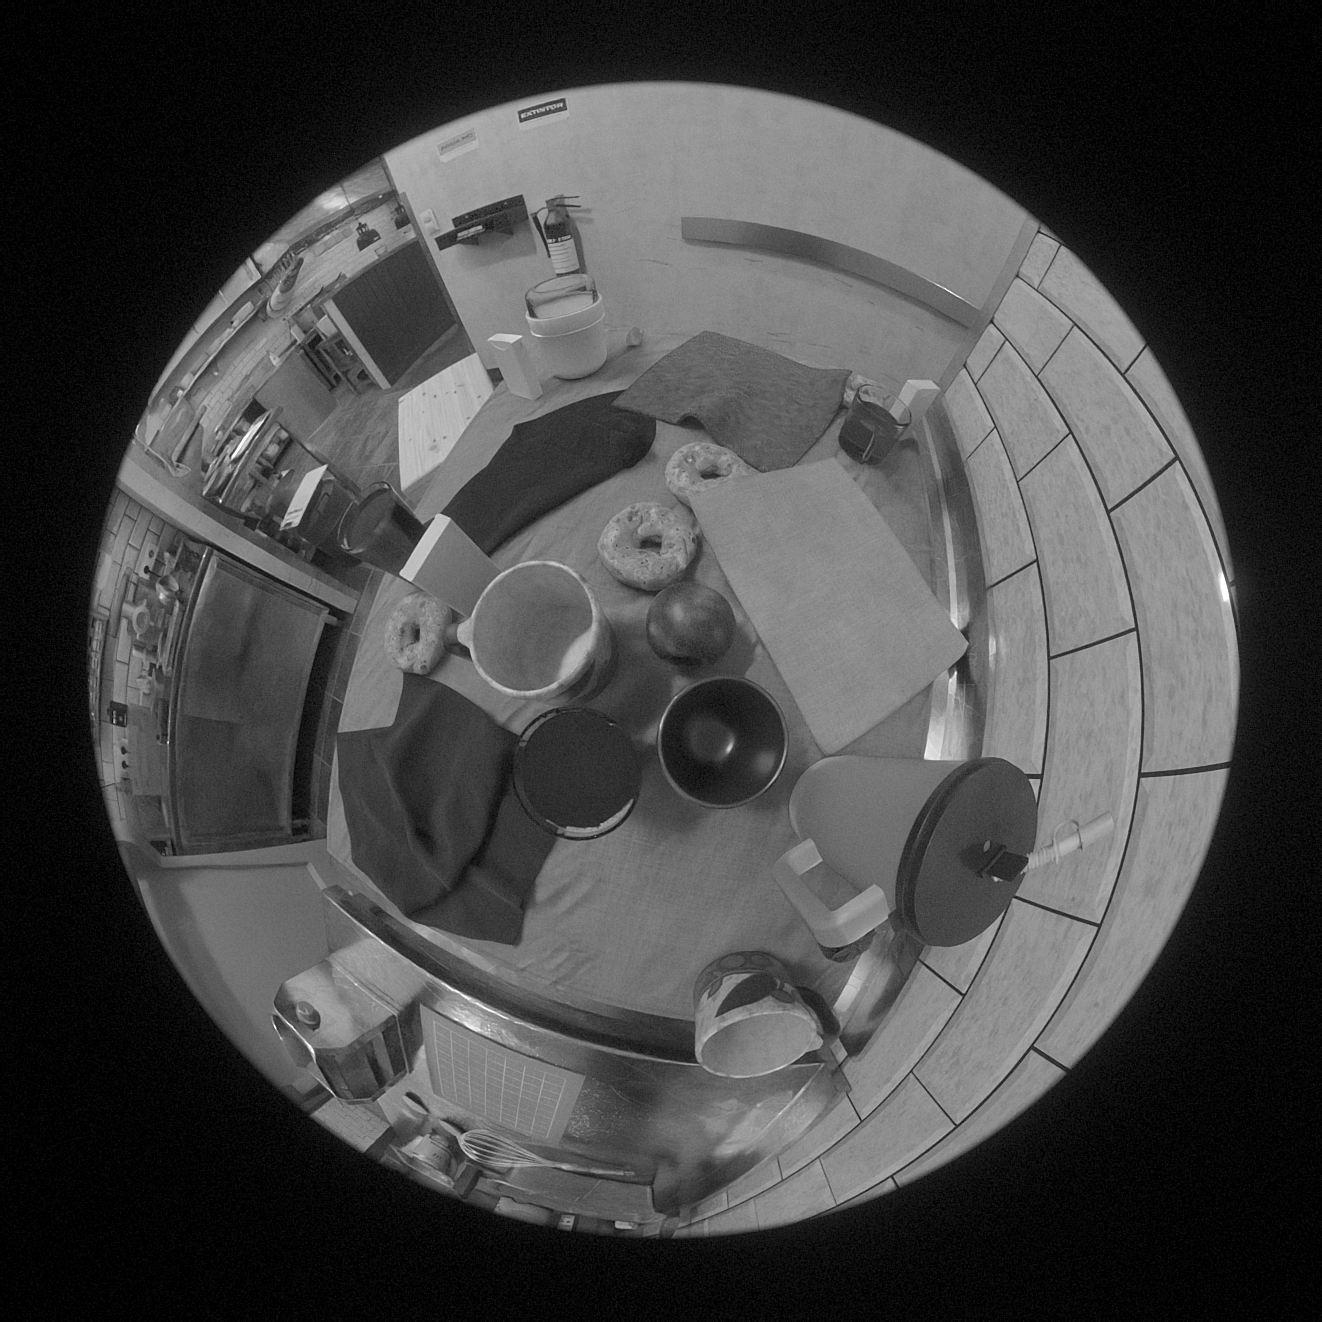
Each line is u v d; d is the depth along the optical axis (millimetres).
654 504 327
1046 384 132
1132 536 80
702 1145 157
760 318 1053
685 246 756
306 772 1164
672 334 441
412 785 291
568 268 842
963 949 164
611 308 1135
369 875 269
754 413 384
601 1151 150
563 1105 187
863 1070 156
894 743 302
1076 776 128
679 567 320
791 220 521
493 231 565
